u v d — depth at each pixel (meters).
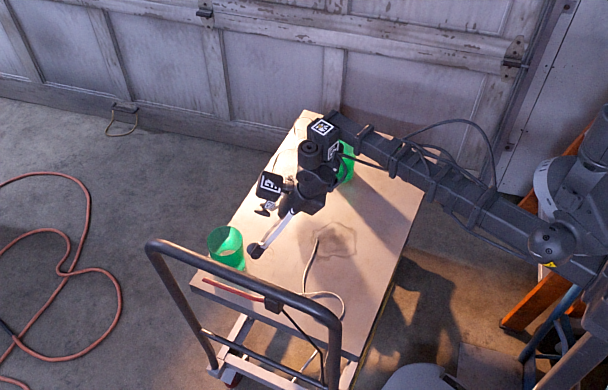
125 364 1.805
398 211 1.454
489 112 1.917
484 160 2.147
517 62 1.715
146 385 1.760
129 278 2.017
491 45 1.719
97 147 2.458
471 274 2.014
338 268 1.342
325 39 1.881
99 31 2.159
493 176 0.869
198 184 2.310
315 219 1.439
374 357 1.813
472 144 2.051
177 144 2.465
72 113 2.607
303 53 1.970
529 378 1.697
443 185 0.876
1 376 1.768
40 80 2.501
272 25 1.900
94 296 1.970
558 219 0.597
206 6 1.916
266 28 1.917
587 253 0.590
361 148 0.965
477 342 1.843
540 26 1.667
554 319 1.538
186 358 1.817
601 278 0.749
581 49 1.685
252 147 2.430
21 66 2.483
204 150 2.439
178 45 2.113
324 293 1.297
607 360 1.678
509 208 0.842
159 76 2.274
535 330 1.735
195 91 2.281
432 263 2.046
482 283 1.989
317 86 2.069
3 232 2.158
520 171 2.137
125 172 2.358
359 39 1.841
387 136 1.637
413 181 0.919
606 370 1.777
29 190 2.298
